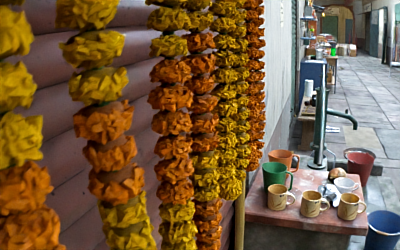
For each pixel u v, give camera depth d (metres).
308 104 3.770
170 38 0.295
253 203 1.329
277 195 1.236
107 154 0.214
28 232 0.143
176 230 0.347
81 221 0.485
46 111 0.391
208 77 0.389
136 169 0.238
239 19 0.525
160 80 0.308
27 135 0.137
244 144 0.617
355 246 1.914
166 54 0.296
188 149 0.332
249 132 0.696
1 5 0.126
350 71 9.334
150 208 0.688
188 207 0.347
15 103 0.131
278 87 2.249
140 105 0.636
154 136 0.692
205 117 0.403
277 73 2.148
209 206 0.445
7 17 0.117
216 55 0.471
